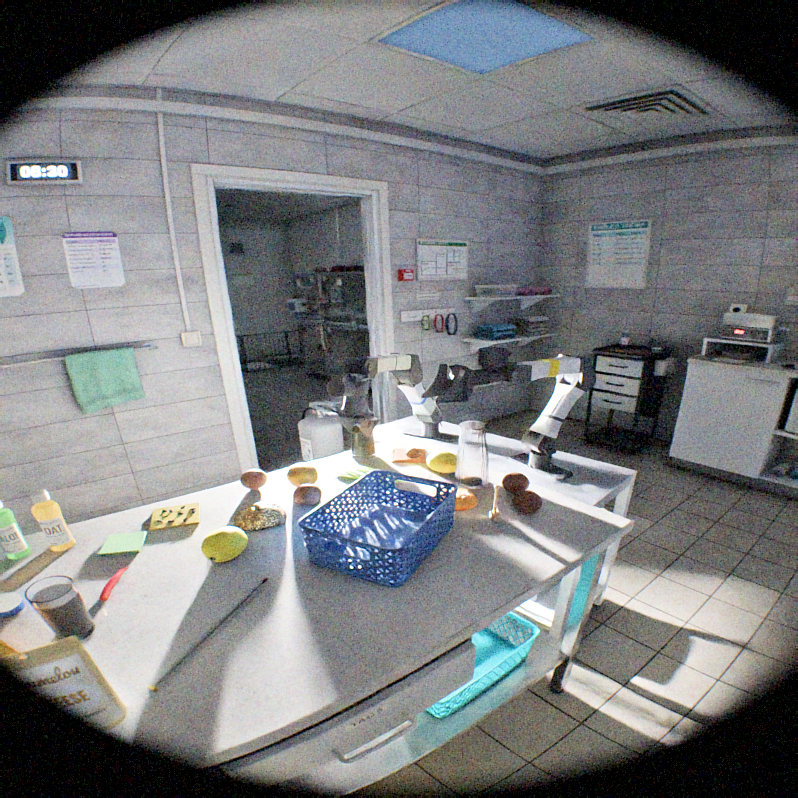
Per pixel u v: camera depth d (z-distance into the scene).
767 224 2.287
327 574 0.786
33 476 1.858
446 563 0.813
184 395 2.182
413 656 0.594
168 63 1.448
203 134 1.864
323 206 5.278
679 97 1.841
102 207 1.733
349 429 1.292
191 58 1.433
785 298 2.338
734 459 2.368
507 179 3.042
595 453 2.952
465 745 1.011
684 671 1.202
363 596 0.727
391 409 2.999
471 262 3.064
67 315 1.781
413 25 1.282
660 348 2.812
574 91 1.884
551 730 1.042
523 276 3.428
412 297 2.848
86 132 1.591
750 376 2.206
